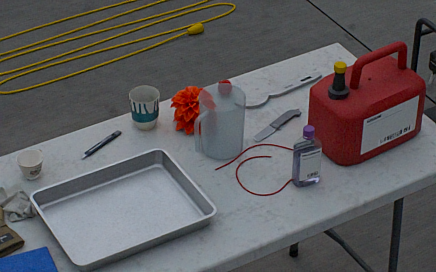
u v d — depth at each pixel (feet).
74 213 8.685
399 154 9.298
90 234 8.494
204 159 9.244
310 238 12.009
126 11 15.729
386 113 9.026
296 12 15.712
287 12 15.710
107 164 9.189
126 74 14.479
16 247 8.350
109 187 8.937
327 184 8.990
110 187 8.937
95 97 14.073
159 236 8.289
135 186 8.948
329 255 11.796
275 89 9.984
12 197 8.740
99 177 8.932
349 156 9.089
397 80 9.171
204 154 9.297
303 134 8.704
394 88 9.085
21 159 9.023
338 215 8.729
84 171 9.116
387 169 9.141
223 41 15.105
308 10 15.757
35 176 9.022
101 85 14.282
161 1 15.904
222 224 8.610
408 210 12.365
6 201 8.741
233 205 8.787
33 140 13.368
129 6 15.837
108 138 9.415
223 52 14.890
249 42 15.087
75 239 8.448
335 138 9.043
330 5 15.871
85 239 8.448
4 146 13.274
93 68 14.567
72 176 9.065
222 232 8.537
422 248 11.871
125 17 15.600
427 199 12.513
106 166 8.937
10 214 8.645
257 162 9.214
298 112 9.716
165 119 9.681
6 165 9.173
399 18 15.606
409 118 9.257
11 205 8.666
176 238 8.482
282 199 8.844
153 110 9.412
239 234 8.519
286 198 8.854
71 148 9.357
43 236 8.490
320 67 10.323
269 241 8.465
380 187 8.959
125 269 8.211
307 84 10.101
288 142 9.427
